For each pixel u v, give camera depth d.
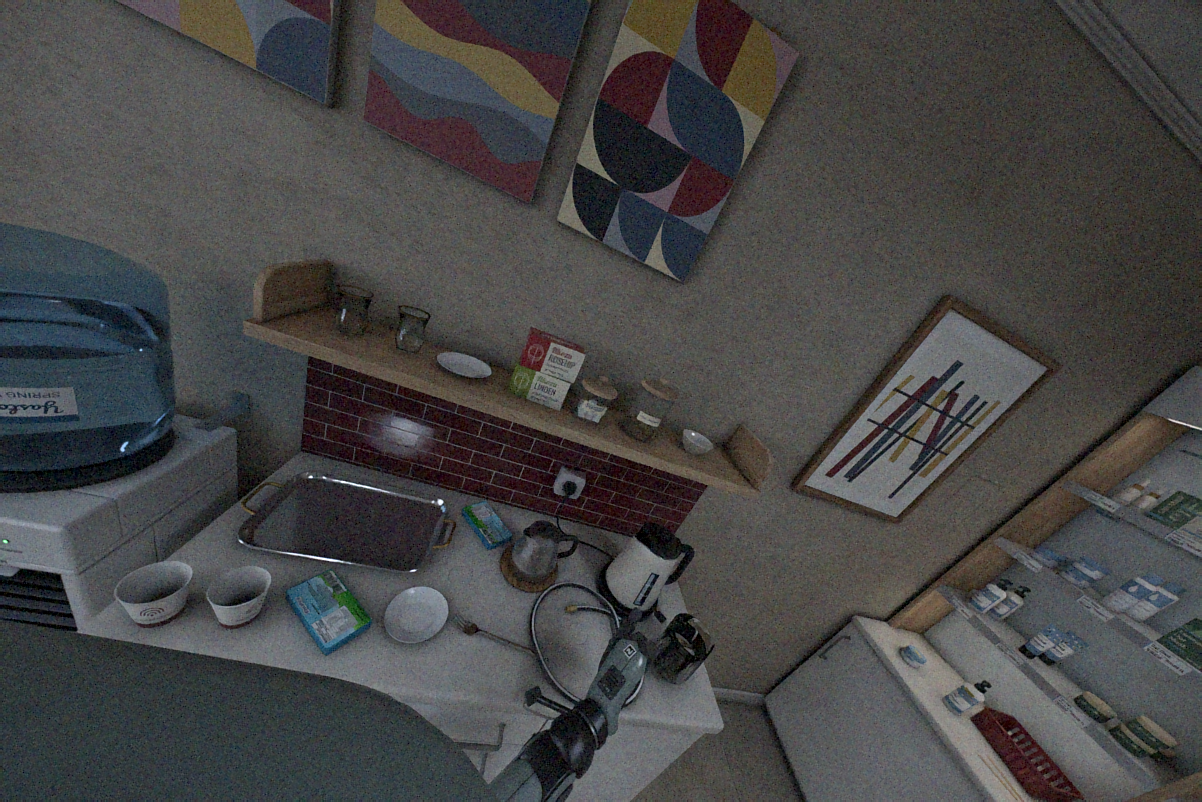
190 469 0.738
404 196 0.714
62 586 0.724
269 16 0.569
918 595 1.546
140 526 0.671
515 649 0.743
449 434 0.964
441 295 0.807
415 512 0.929
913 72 0.695
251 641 0.583
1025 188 0.813
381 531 0.843
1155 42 0.689
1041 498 1.281
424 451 0.982
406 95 0.628
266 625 0.608
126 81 0.604
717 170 0.723
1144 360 1.068
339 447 0.953
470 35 0.600
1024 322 0.972
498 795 0.440
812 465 1.115
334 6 0.573
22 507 0.545
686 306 0.868
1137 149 0.796
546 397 0.804
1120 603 1.082
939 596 1.502
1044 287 0.930
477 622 0.758
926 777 1.192
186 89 0.615
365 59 0.618
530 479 1.059
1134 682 1.119
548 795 0.451
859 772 1.362
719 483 0.876
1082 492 1.198
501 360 0.890
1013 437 1.166
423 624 0.707
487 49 0.610
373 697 0.060
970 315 0.922
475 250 0.770
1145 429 1.155
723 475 0.899
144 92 0.612
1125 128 0.774
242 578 0.601
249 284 0.762
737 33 0.629
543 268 0.799
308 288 0.715
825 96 0.700
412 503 0.949
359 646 0.637
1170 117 0.764
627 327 0.879
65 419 0.541
